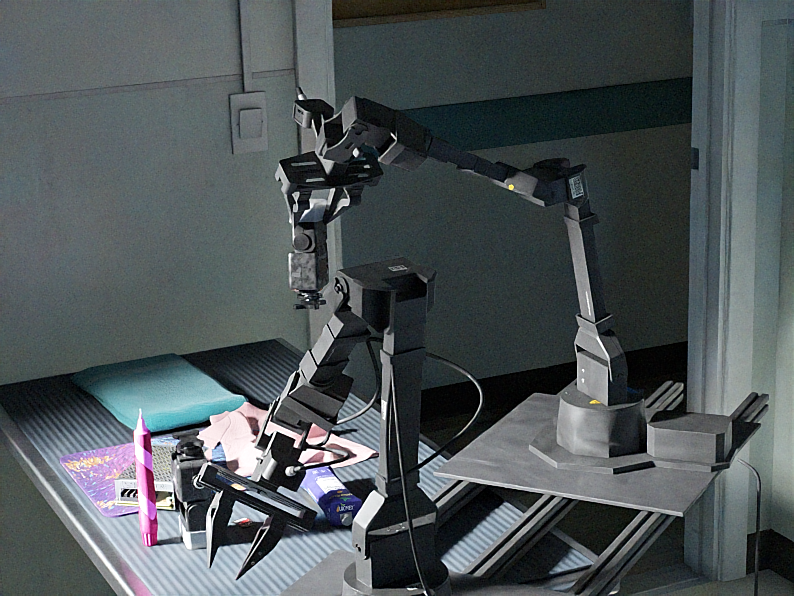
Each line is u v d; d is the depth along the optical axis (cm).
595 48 514.7
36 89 311.9
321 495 247.8
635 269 540.4
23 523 330.9
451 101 498.2
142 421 235.6
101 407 296.2
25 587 334.3
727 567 408.8
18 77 310.0
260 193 335.5
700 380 400.2
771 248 393.0
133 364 310.9
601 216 530.1
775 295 396.8
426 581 199.6
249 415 287.7
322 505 246.2
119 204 323.8
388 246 500.8
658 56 525.0
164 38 319.9
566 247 527.4
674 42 526.2
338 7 474.6
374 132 230.5
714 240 388.6
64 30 311.5
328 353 202.8
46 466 271.9
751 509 409.4
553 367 535.7
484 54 499.2
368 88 485.9
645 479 248.3
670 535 435.7
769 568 415.4
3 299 318.6
